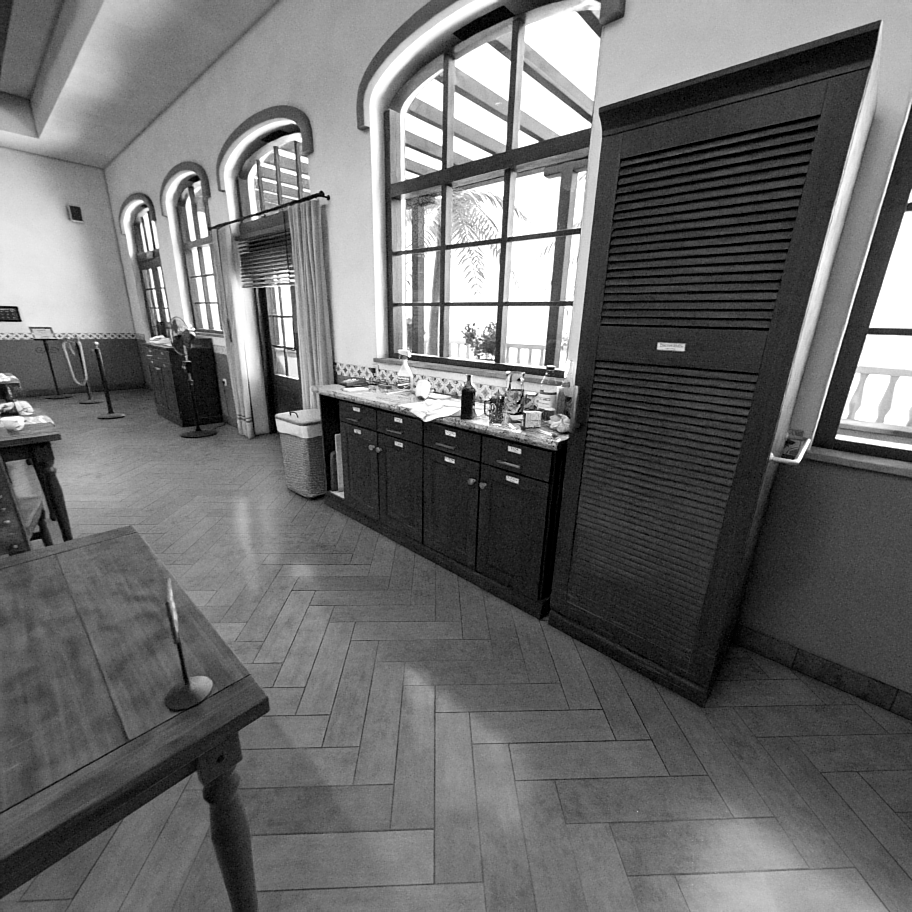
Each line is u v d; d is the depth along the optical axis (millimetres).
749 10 1487
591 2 1928
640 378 1510
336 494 3182
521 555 2048
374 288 3112
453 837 1182
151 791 665
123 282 7499
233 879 815
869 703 1652
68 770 593
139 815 1212
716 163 1242
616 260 1481
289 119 3308
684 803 1284
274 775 1328
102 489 3423
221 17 3353
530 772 1360
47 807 548
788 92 1109
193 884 1069
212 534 2773
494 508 2106
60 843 537
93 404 6530
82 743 630
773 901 1070
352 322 3377
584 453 1720
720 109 1208
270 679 1679
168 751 623
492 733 1485
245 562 2470
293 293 4315
